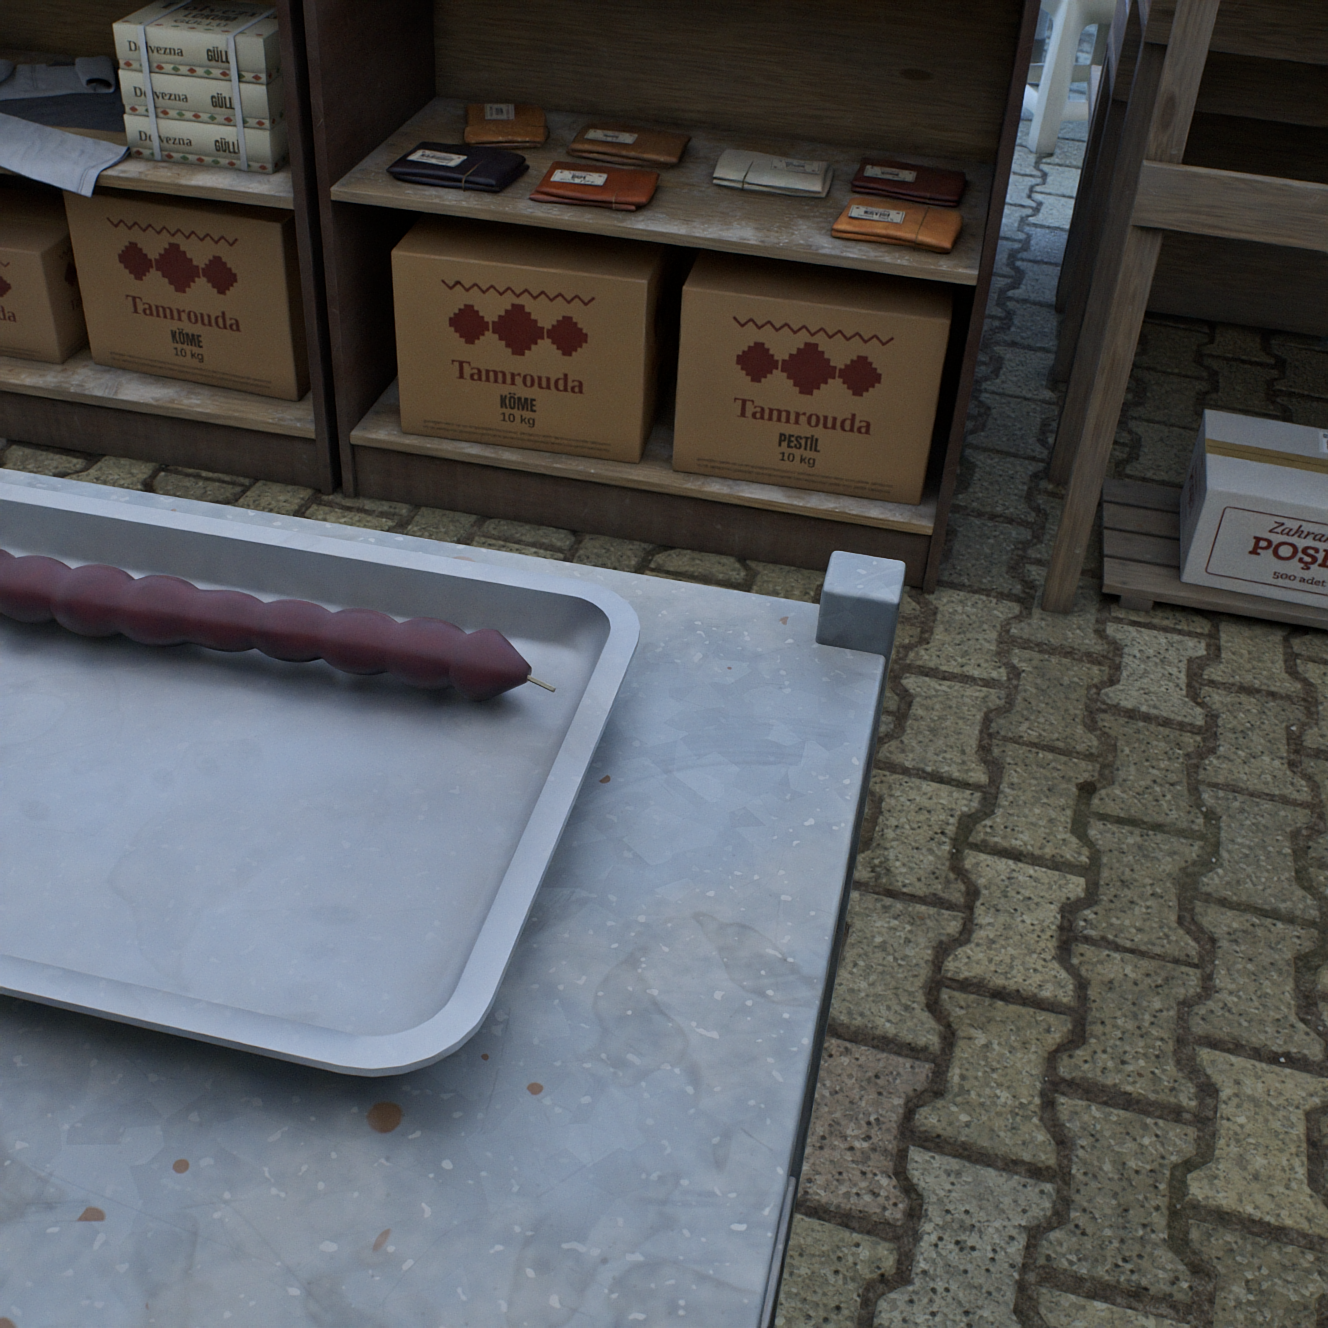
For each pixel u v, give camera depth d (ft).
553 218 7.053
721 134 8.076
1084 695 7.184
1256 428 7.923
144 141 7.534
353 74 7.239
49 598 2.160
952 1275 4.783
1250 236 6.360
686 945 1.813
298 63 6.924
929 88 7.769
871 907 6.035
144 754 2.022
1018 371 9.854
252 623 2.131
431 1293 1.446
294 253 7.839
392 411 8.211
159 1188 1.519
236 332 8.086
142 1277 1.442
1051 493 8.661
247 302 7.958
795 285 7.325
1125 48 8.446
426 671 2.083
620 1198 1.539
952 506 8.492
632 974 1.774
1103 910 6.080
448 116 8.102
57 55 8.904
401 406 7.926
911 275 6.837
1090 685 7.257
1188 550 7.661
